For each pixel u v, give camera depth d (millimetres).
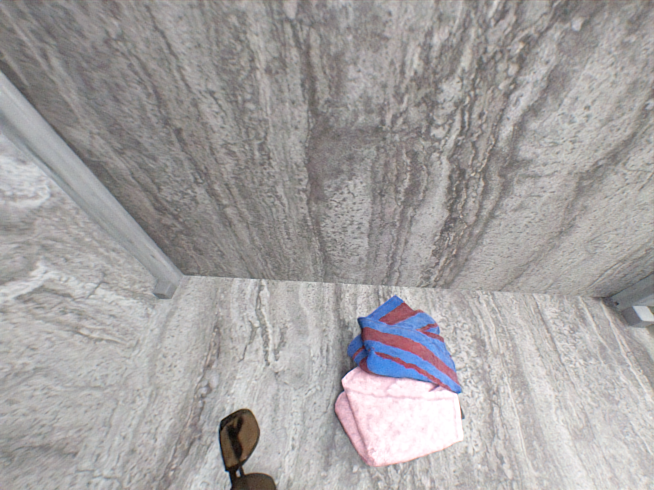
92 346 400
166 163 338
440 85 245
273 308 520
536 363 448
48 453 346
